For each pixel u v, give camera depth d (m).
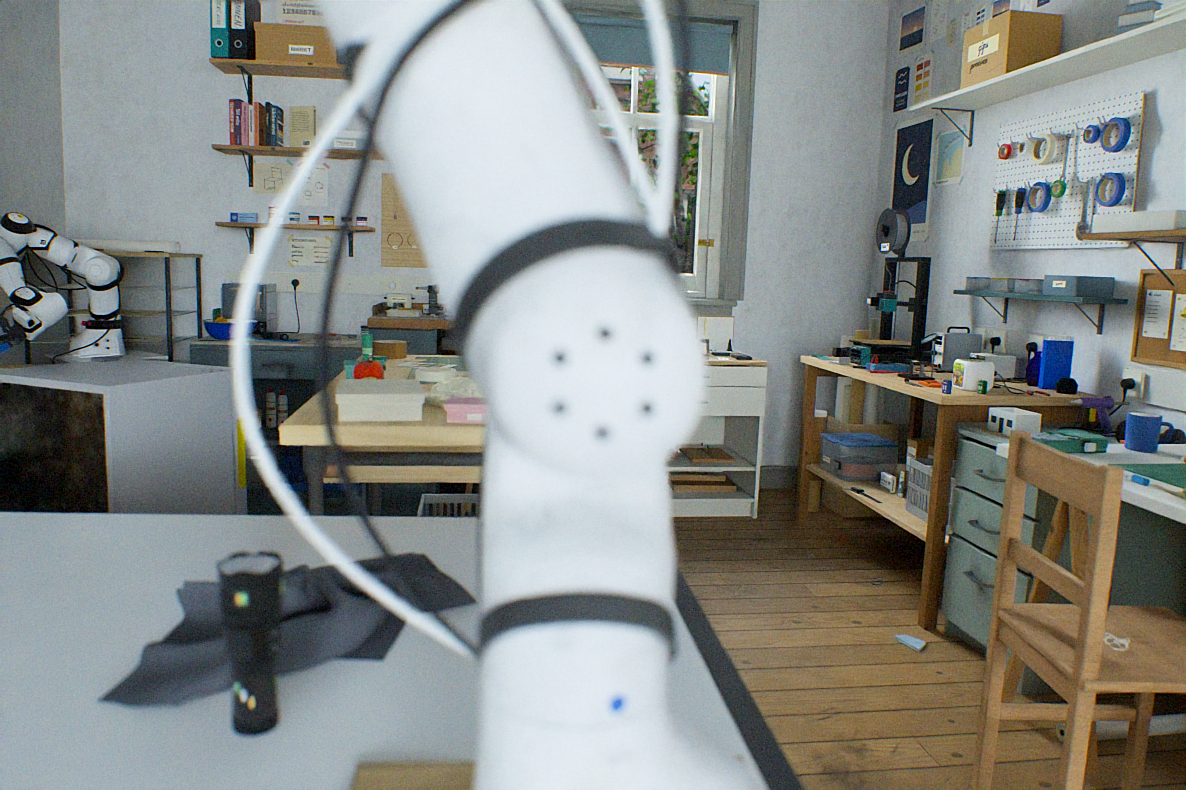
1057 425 3.222
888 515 3.268
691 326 0.384
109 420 2.095
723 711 0.789
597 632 0.458
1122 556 2.480
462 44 0.411
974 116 3.781
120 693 0.775
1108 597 1.583
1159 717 2.288
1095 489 1.596
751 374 4.124
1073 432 2.322
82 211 4.208
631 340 0.366
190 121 4.213
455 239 0.420
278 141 4.094
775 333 4.743
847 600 3.209
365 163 0.420
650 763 0.481
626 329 0.366
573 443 0.374
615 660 0.463
